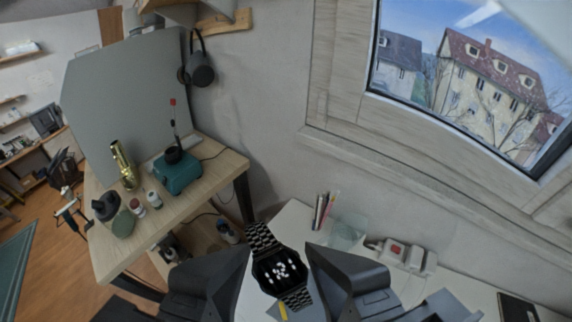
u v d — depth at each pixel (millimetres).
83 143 282
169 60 466
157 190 432
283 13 290
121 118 395
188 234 921
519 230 133
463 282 259
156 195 366
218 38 422
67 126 1220
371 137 339
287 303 98
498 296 165
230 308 71
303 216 517
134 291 276
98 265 198
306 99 380
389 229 416
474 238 242
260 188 689
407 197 342
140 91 424
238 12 323
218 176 498
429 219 324
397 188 350
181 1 310
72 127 232
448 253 313
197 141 615
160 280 817
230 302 75
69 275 467
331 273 77
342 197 464
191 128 682
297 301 100
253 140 562
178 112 598
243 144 606
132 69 360
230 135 628
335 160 419
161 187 443
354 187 424
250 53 394
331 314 70
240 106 517
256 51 382
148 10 273
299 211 531
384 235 437
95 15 1055
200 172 477
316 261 101
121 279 238
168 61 464
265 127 501
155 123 526
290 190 582
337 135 386
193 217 1023
